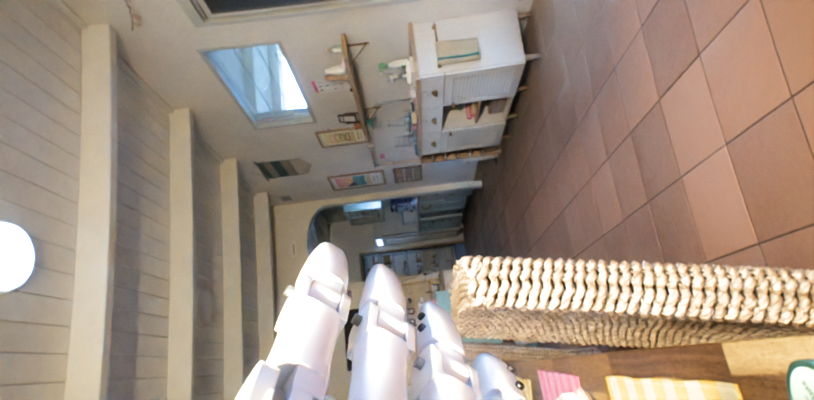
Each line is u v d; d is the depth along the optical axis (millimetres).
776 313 619
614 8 2728
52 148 3361
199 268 5215
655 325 869
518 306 636
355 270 11504
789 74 1652
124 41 4052
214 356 5345
